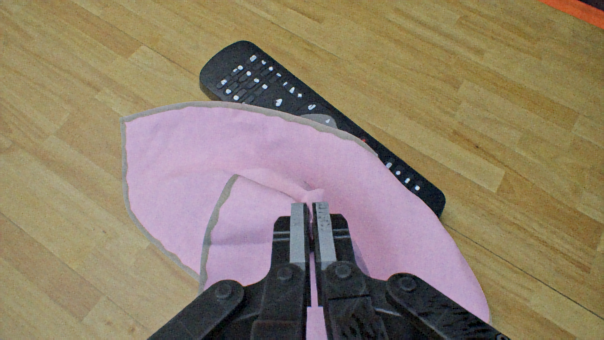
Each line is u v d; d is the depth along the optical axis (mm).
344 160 210
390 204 203
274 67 259
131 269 225
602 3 311
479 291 203
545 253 233
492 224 240
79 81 277
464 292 200
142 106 270
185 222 227
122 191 244
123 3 308
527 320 217
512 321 217
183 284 222
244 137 246
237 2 311
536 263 230
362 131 241
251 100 247
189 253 226
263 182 215
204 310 104
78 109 268
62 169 249
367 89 279
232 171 226
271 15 306
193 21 302
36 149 255
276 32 299
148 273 224
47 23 298
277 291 109
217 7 308
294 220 140
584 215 243
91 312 215
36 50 287
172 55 288
